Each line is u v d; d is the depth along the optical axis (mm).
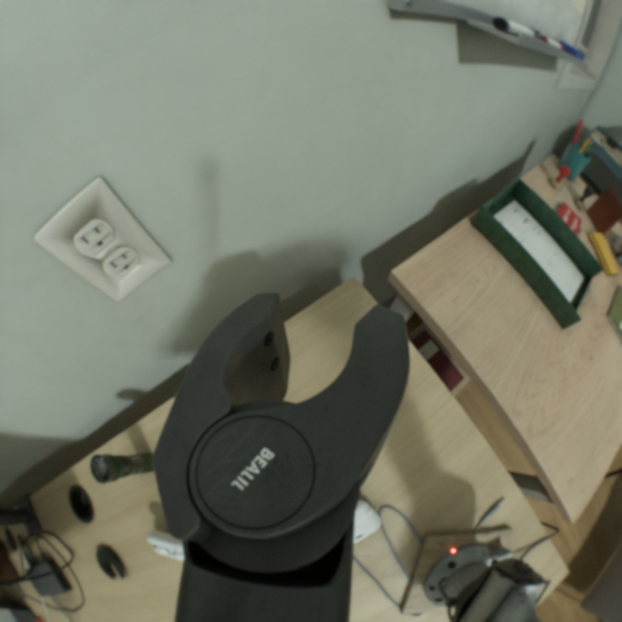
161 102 121
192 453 76
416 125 278
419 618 187
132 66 90
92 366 263
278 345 153
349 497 73
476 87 259
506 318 346
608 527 524
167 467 70
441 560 216
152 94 113
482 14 130
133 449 309
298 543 63
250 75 140
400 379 93
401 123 262
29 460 281
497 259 385
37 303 156
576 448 253
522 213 417
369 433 78
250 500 64
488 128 373
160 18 73
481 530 236
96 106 95
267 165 219
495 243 385
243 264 314
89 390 290
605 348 304
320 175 269
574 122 731
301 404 87
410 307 424
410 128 277
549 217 380
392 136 275
